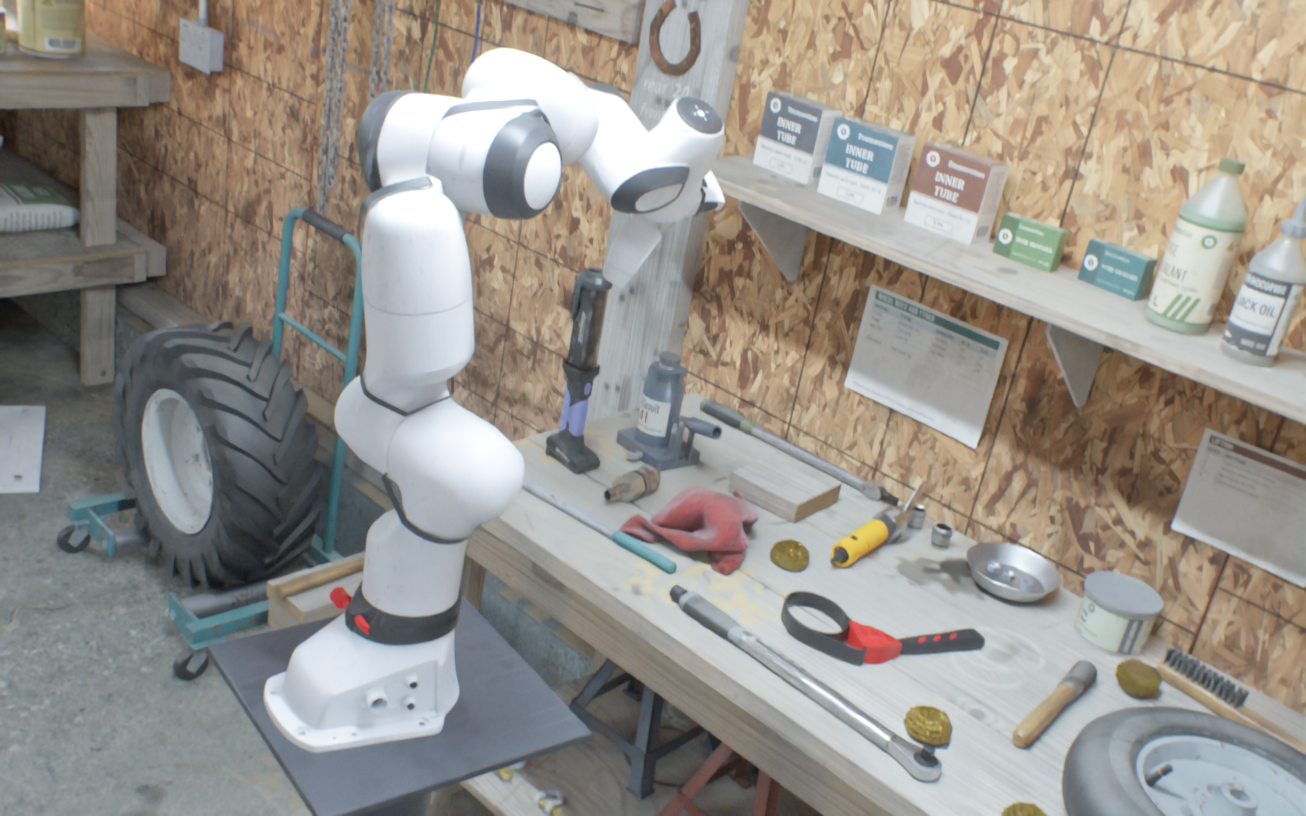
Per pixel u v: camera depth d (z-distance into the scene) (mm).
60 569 3260
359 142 1371
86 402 4065
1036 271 2029
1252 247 1898
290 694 1533
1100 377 2089
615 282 1872
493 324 3091
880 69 2258
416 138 1335
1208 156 1916
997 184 2087
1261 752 1693
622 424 2462
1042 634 2029
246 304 3836
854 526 2247
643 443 2349
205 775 2701
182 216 3993
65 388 4126
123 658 2992
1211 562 2024
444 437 1409
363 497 3386
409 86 3140
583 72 2740
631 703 2594
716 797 2387
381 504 3343
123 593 3212
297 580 2853
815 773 1749
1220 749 1698
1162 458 2045
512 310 3035
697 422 2267
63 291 4366
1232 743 1703
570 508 2105
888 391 2361
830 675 1828
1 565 3236
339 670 1505
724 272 2579
